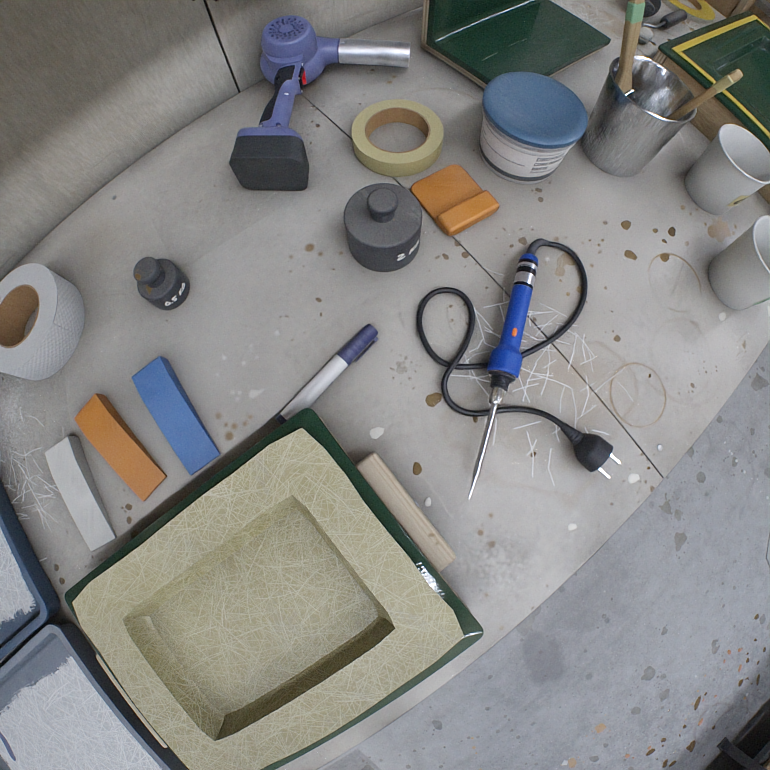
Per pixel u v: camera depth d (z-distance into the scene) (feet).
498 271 1.453
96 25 0.950
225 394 1.344
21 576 1.163
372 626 1.074
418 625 1.012
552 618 3.748
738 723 3.404
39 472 1.265
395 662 0.990
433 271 1.447
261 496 1.073
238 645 1.057
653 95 1.366
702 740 3.381
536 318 1.420
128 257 1.444
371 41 1.485
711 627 3.698
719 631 3.685
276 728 0.937
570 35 1.640
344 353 1.324
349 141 1.563
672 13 1.775
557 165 1.464
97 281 1.422
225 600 1.084
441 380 1.368
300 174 1.387
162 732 0.906
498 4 1.602
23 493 1.243
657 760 3.350
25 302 1.331
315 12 1.497
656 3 1.728
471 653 1.189
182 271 1.433
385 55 1.511
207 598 1.083
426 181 1.507
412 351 1.386
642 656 3.648
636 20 1.049
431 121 1.498
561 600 3.786
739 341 1.426
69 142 1.243
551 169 1.460
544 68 1.570
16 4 0.687
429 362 1.379
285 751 0.915
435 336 1.398
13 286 1.243
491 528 1.274
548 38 1.625
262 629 1.070
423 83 1.644
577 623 3.736
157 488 1.273
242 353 1.373
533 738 3.462
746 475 4.062
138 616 1.037
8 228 1.297
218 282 1.425
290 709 0.952
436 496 1.292
